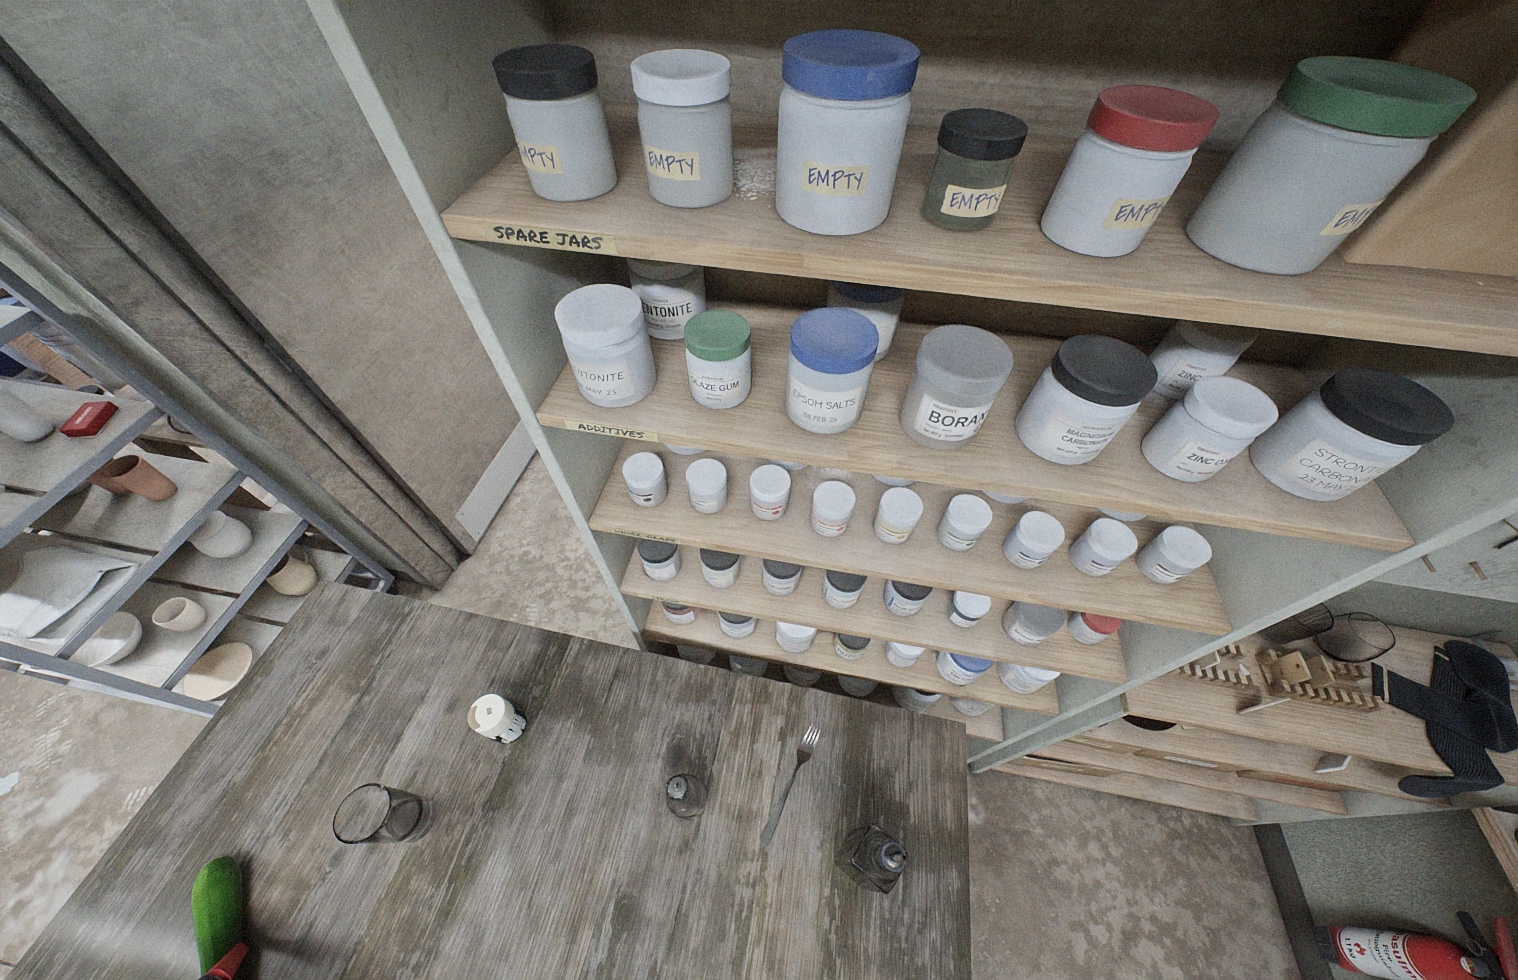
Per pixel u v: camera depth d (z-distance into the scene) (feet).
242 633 5.394
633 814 2.775
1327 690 3.203
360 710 3.073
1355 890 4.307
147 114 3.172
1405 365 1.773
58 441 3.747
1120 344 1.704
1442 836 3.815
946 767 2.925
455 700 3.112
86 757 5.541
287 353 4.237
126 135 3.101
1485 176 1.105
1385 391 1.583
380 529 5.612
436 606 3.467
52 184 2.946
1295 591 2.036
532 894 2.571
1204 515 1.735
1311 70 1.057
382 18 1.122
